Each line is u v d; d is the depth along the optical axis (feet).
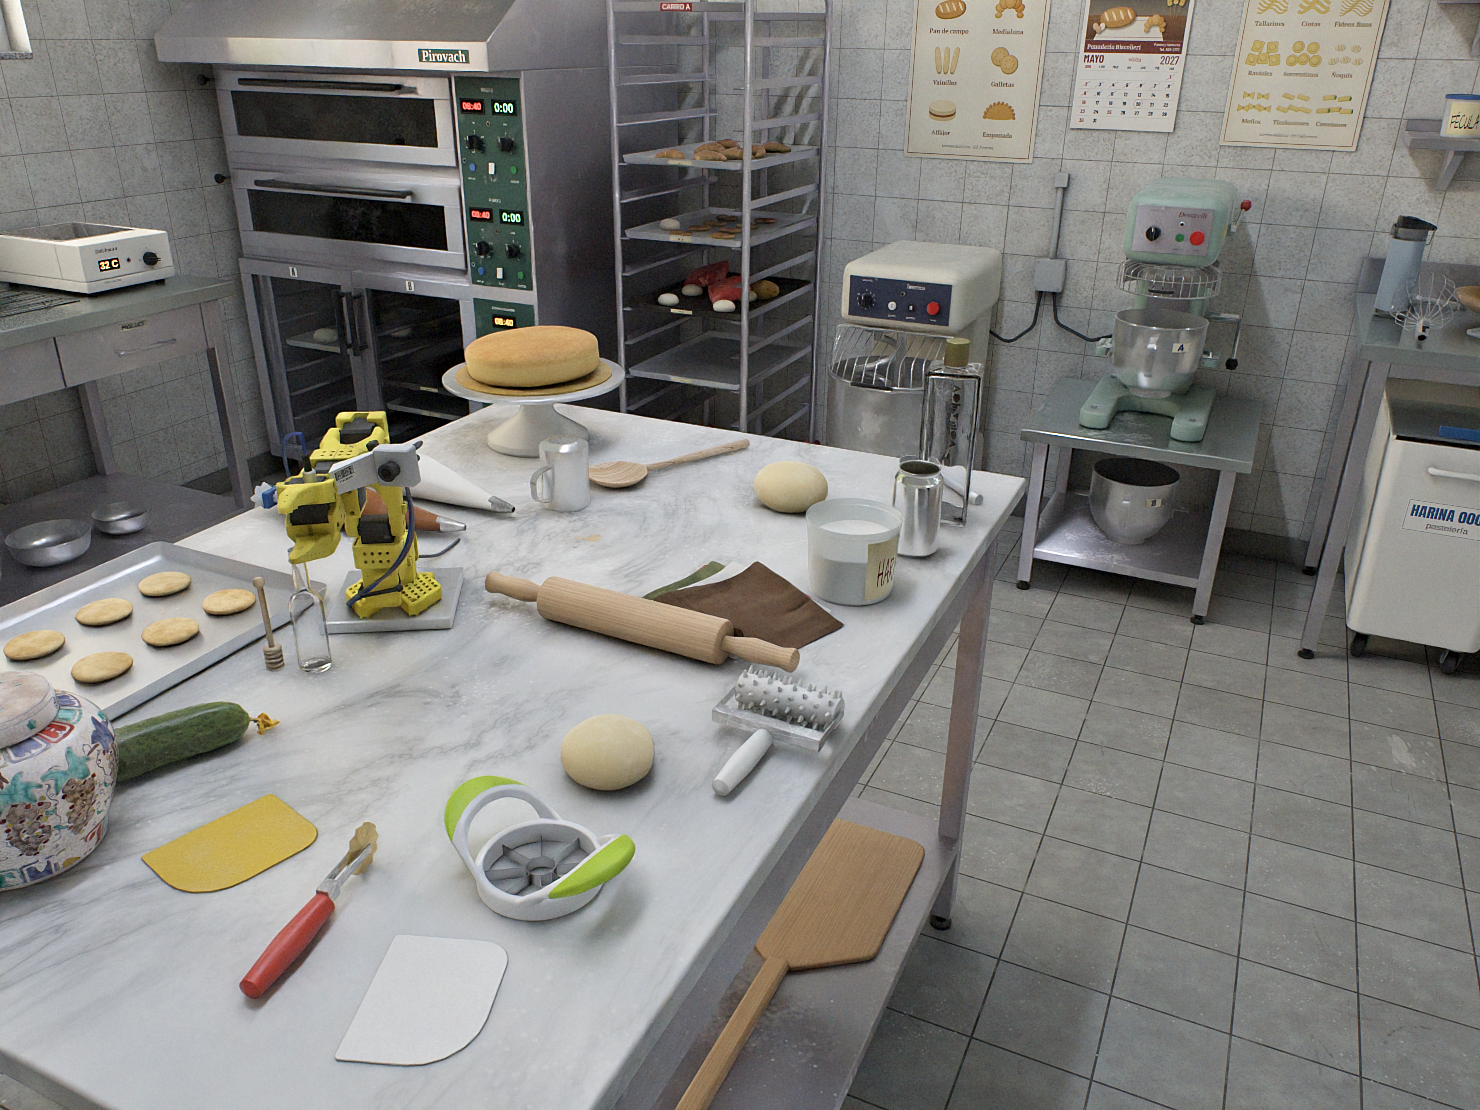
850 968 5.828
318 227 13.076
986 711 9.402
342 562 4.941
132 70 11.520
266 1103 2.455
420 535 5.214
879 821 6.920
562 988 2.760
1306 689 9.784
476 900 3.035
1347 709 9.500
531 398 5.855
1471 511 9.220
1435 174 10.281
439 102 10.868
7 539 9.827
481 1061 2.562
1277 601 11.310
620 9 10.648
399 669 4.123
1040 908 7.286
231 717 3.621
